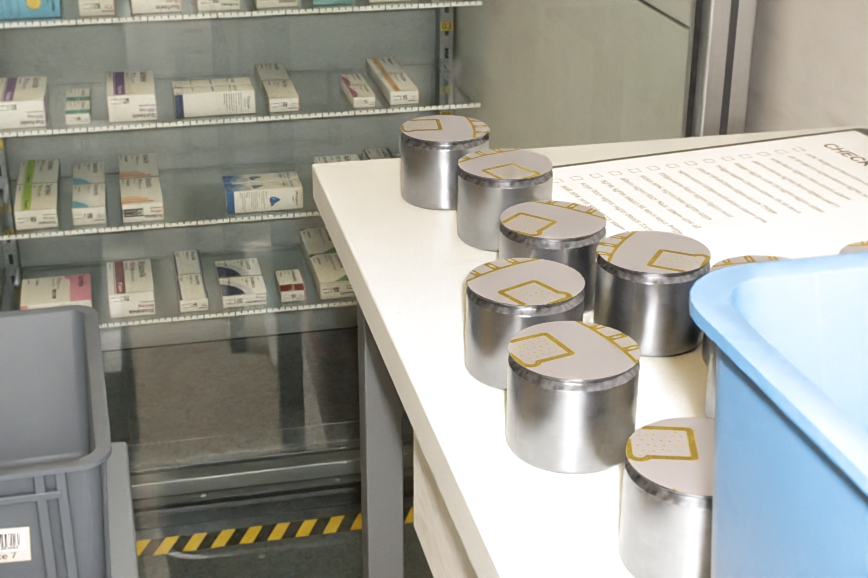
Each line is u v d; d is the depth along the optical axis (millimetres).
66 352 1244
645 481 532
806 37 1295
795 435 349
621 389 610
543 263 720
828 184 966
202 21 2318
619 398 612
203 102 2071
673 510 523
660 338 723
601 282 732
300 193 2162
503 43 2101
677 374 712
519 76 2032
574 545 571
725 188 958
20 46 2268
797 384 340
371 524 1110
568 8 1783
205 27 2323
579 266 761
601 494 607
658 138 1520
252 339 2562
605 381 607
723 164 1005
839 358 417
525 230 762
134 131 2367
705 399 667
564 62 1819
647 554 538
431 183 921
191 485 2028
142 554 1934
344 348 2529
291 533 1982
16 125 2022
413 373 712
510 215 784
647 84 1537
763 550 378
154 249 2460
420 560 1923
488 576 574
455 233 891
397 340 747
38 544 1019
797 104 1324
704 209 920
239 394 2366
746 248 857
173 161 2404
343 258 902
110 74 2141
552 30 1858
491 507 597
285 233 2504
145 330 2519
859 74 1208
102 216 2107
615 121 1649
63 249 2423
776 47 1356
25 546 1016
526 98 2007
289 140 2436
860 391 424
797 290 405
